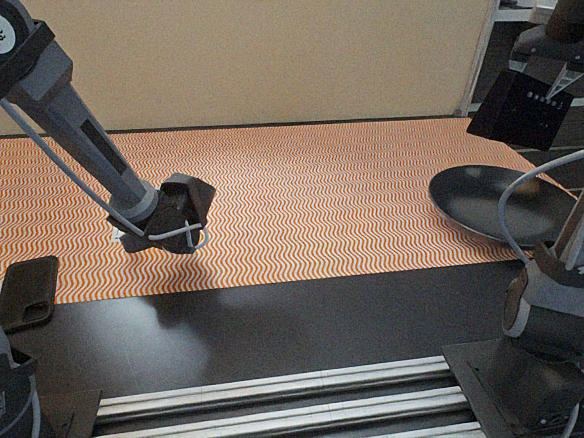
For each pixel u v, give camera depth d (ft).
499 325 1.941
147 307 2.001
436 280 2.184
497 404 1.512
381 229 2.542
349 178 3.058
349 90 3.840
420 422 1.553
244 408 1.588
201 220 1.842
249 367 1.736
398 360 1.774
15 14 0.875
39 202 2.736
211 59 3.490
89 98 3.530
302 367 1.739
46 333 1.867
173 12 3.237
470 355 1.700
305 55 3.588
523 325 1.297
